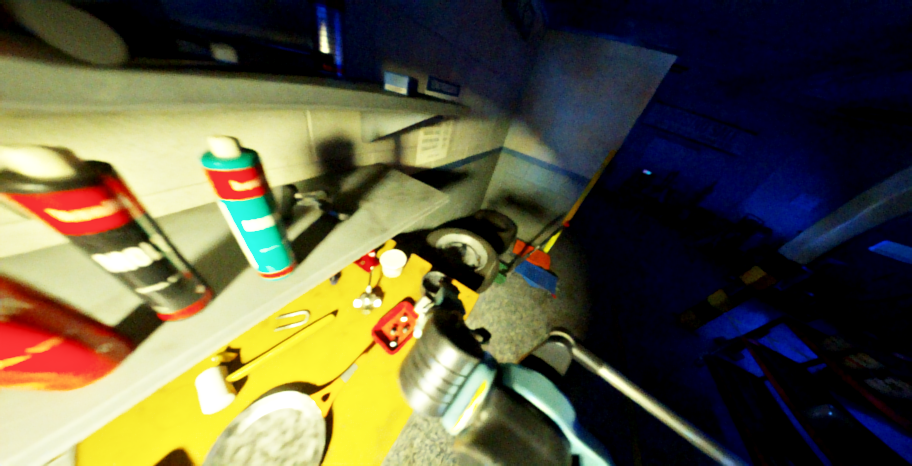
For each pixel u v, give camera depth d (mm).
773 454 1082
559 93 1832
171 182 330
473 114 1277
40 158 110
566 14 3960
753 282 1670
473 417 163
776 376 1226
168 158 314
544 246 2591
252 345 512
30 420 134
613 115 1701
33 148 110
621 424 1249
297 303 636
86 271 225
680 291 2741
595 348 1696
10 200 108
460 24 782
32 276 204
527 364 219
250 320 251
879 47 1992
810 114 3708
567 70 1726
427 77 770
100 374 158
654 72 1450
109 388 157
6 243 214
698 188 5325
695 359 1765
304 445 392
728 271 3779
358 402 478
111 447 308
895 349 2868
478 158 1768
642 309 2244
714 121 4584
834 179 3866
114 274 158
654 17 3034
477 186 2170
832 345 1032
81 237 132
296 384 473
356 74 539
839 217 1269
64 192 117
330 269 345
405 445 976
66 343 136
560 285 2104
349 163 663
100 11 99
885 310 3135
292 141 484
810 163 3980
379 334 621
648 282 2736
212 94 138
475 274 1128
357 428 438
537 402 164
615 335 1856
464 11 763
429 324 209
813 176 4027
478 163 1833
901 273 3161
